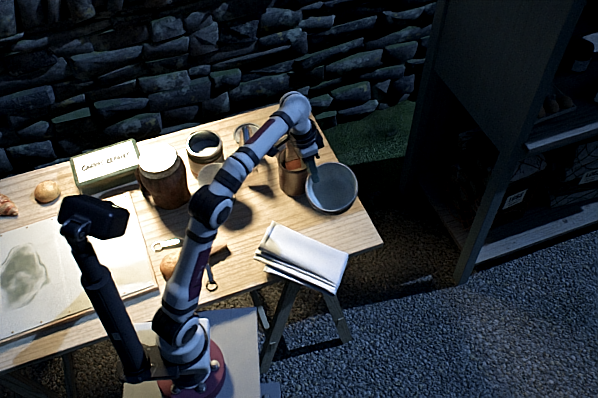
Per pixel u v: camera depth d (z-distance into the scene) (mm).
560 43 1564
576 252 2581
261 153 1242
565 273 2517
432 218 2707
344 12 2711
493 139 1974
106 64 2462
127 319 1213
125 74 2530
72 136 2614
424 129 2475
